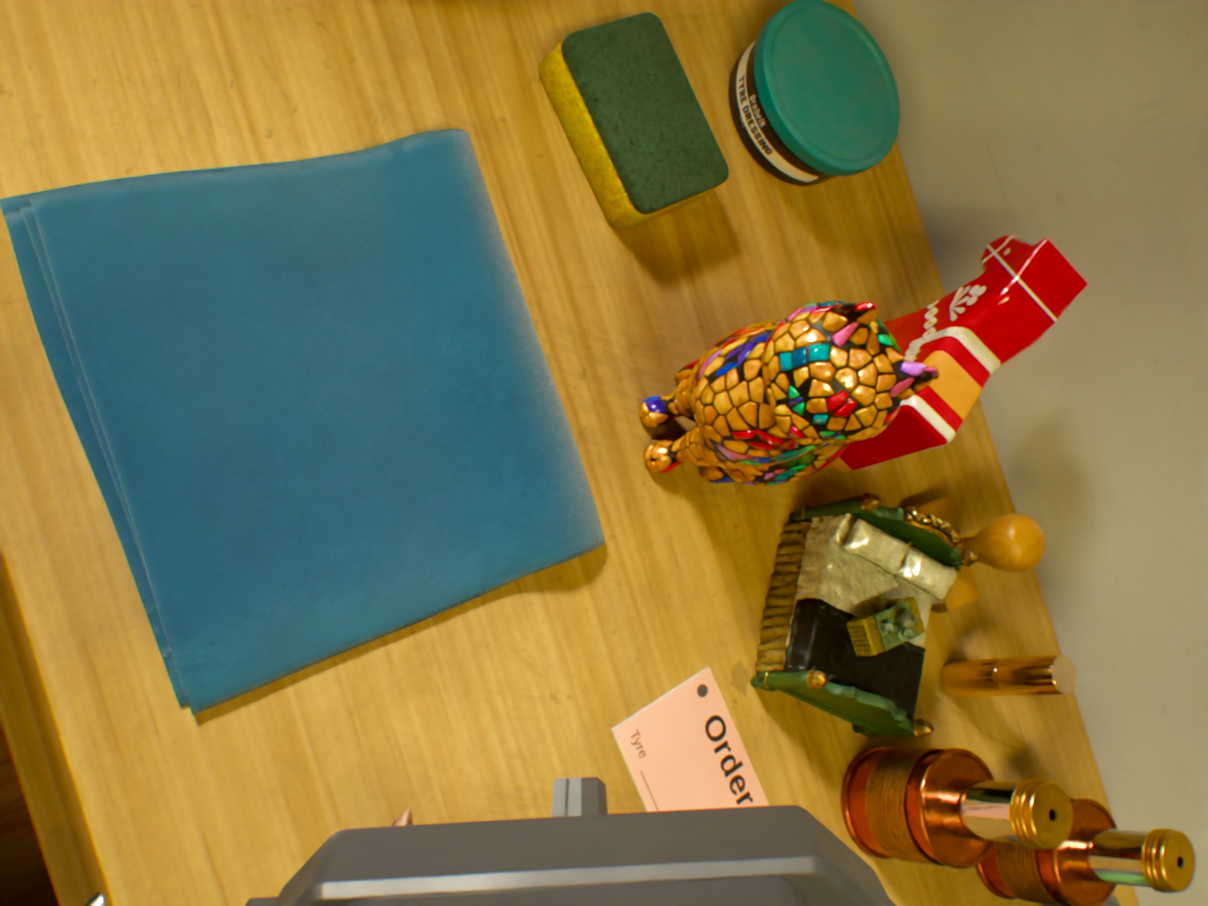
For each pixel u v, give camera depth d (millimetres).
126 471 459
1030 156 686
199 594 465
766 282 662
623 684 567
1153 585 689
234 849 462
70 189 474
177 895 448
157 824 449
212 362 486
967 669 662
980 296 599
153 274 479
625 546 582
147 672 458
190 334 483
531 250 584
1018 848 639
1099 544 711
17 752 930
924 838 575
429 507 525
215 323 490
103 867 438
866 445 629
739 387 501
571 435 564
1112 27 627
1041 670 619
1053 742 716
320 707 490
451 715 519
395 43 565
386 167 540
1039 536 625
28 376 454
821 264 687
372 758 497
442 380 536
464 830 226
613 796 553
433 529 524
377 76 557
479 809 518
